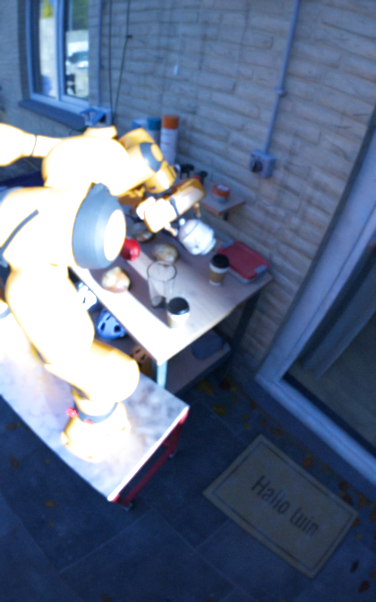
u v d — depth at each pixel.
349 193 0.862
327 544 1.140
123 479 0.763
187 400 1.693
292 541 1.165
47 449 1.406
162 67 1.016
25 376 0.934
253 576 1.054
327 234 0.955
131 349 1.392
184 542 1.171
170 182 0.806
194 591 0.996
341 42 0.538
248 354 1.570
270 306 1.283
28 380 0.927
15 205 0.366
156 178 0.788
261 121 0.874
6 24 1.764
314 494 1.337
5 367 0.944
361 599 0.892
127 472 0.778
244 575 1.059
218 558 1.121
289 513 1.270
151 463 1.435
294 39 0.623
